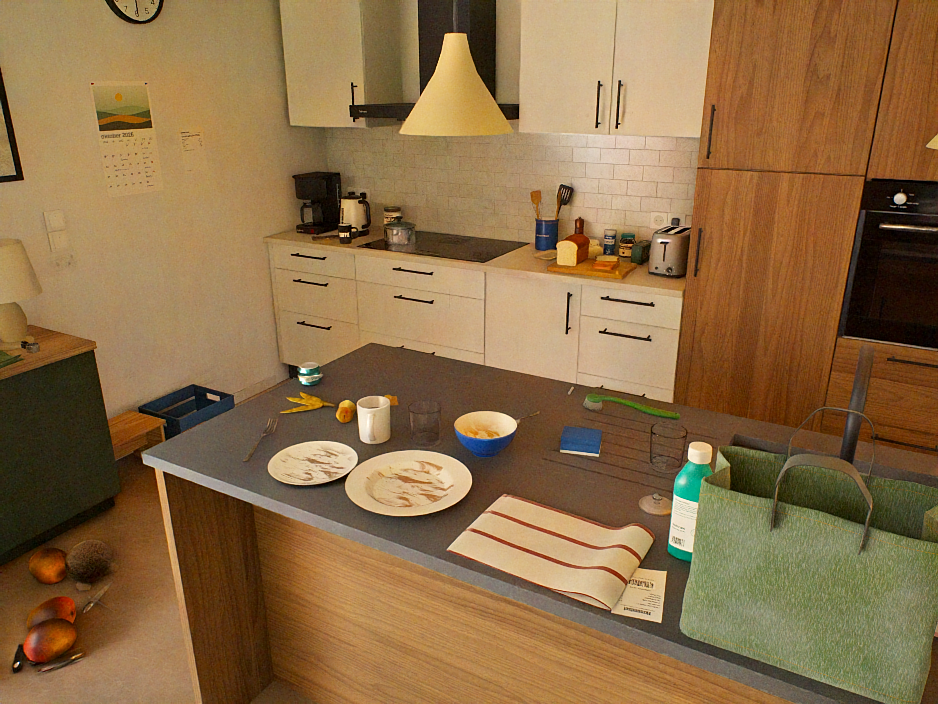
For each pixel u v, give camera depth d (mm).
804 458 952
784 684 1054
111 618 2508
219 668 2022
